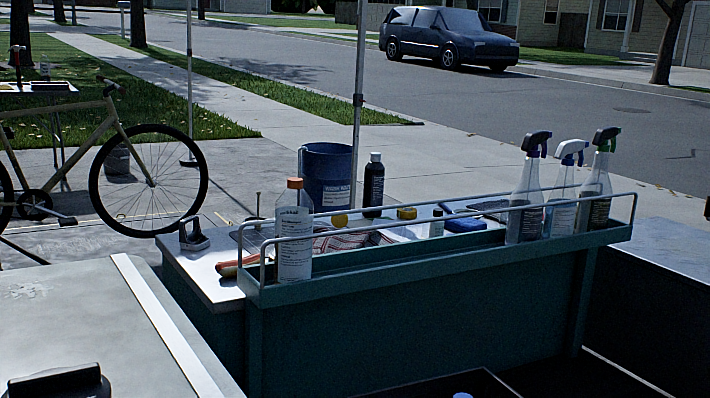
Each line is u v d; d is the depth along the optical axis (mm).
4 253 3995
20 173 3557
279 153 7072
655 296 1965
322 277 1403
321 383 1643
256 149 7199
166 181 5757
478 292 1837
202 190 4104
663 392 2909
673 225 2326
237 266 1556
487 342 1910
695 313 1861
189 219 1726
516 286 1909
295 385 1604
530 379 1940
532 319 1983
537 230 1722
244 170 6282
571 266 2009
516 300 1925
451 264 1570
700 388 1870
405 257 1648
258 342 1476
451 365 1860
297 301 1378
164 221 4726
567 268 2002
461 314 1826
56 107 3560
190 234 1759
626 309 2057
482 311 1865
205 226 4672
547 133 1697
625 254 2033
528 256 1698
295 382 1602
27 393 897
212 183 5778
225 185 5739
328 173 4384
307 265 1401
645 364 2017
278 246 1383
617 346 2099
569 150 1751
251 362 1481
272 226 1929
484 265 1627
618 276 2071
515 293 1915
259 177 6064
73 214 4771
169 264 1752
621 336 2082
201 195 4107
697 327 1860
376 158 2028
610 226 1942
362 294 1634
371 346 1693
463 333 1850
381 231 1939
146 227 4583
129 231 3941
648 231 2242
